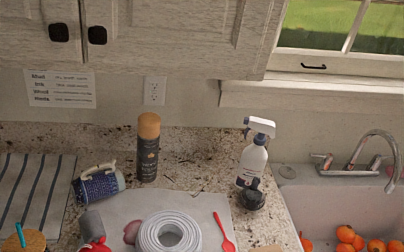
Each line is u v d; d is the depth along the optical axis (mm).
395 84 1199
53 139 1159
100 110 1133
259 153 1050
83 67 679
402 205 1402
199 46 655
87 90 1081
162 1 596
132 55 651
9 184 1038
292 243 1000
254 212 1073
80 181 981
